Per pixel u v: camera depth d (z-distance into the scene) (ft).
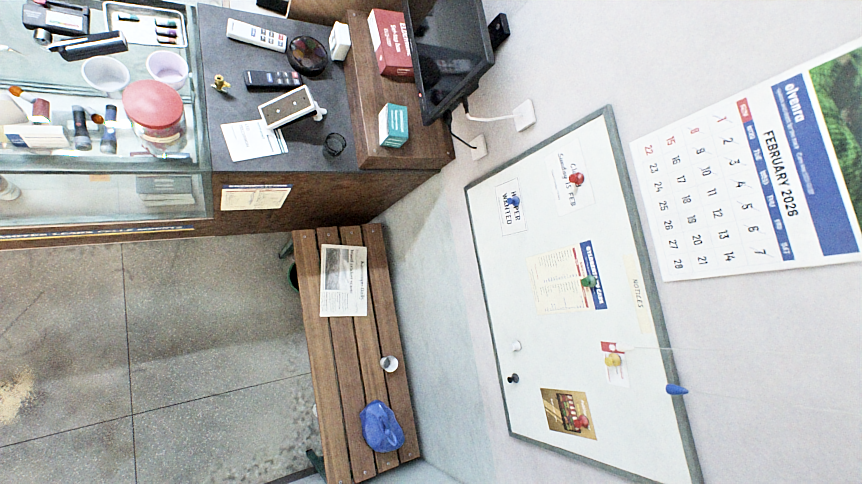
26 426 4.571
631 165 2.461
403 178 4.480
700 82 2.081
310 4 4.061
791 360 1.845
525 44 3.159
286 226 5.819
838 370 1.709
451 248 4.392
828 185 1.676
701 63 2.069
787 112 1.772
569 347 2.965
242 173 3.465
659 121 2.286
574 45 2.753
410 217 5.209
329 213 5.492
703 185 2.096
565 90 2.855
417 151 3.933
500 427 3.872
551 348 3.128
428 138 4.028
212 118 3.387
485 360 4.002
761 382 1.954
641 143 2.376
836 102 1.636
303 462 5.858
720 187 2.027
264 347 5.927
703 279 2.149
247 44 3.663
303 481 5.414
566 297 2.950
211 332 5.637
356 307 5.239
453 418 4.664
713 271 2.088
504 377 3.680
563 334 3.007
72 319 4.946
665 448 2.367
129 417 5.017
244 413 5.627
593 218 2.687
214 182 3.594
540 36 3.015
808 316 1.779
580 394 2.903
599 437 2.786
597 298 2.708
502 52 3.403
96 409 4.884
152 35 3.285
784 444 1.896
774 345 1.896
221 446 5.417
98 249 5.210
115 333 5.119
